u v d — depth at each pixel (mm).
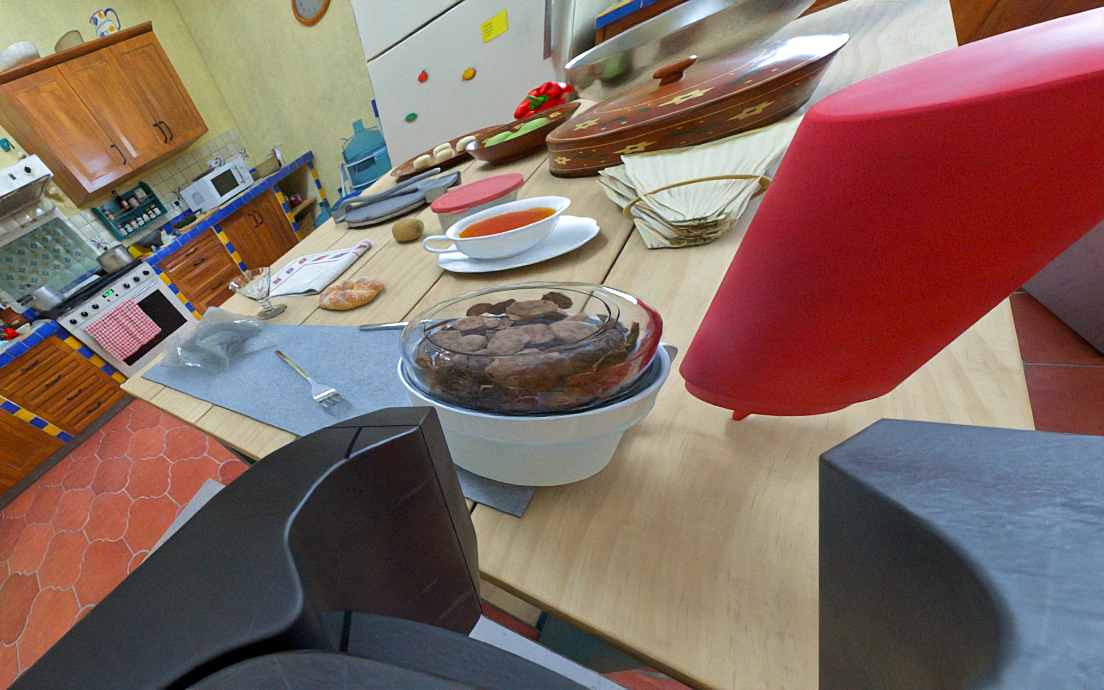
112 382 2160
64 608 1195
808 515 148
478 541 197
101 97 1955
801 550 142
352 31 1947
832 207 100
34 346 1840
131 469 1682
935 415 153
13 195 1757
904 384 166
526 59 1290
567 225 377
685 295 257
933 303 103
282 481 56
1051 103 72
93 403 2125
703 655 134
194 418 451
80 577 1275
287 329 519
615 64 522
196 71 2557
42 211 2184
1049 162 77
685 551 157
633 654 152
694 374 166
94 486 1720
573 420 133
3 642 1209
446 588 73
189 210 2792
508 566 182
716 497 166
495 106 1446
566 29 1183
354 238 709
